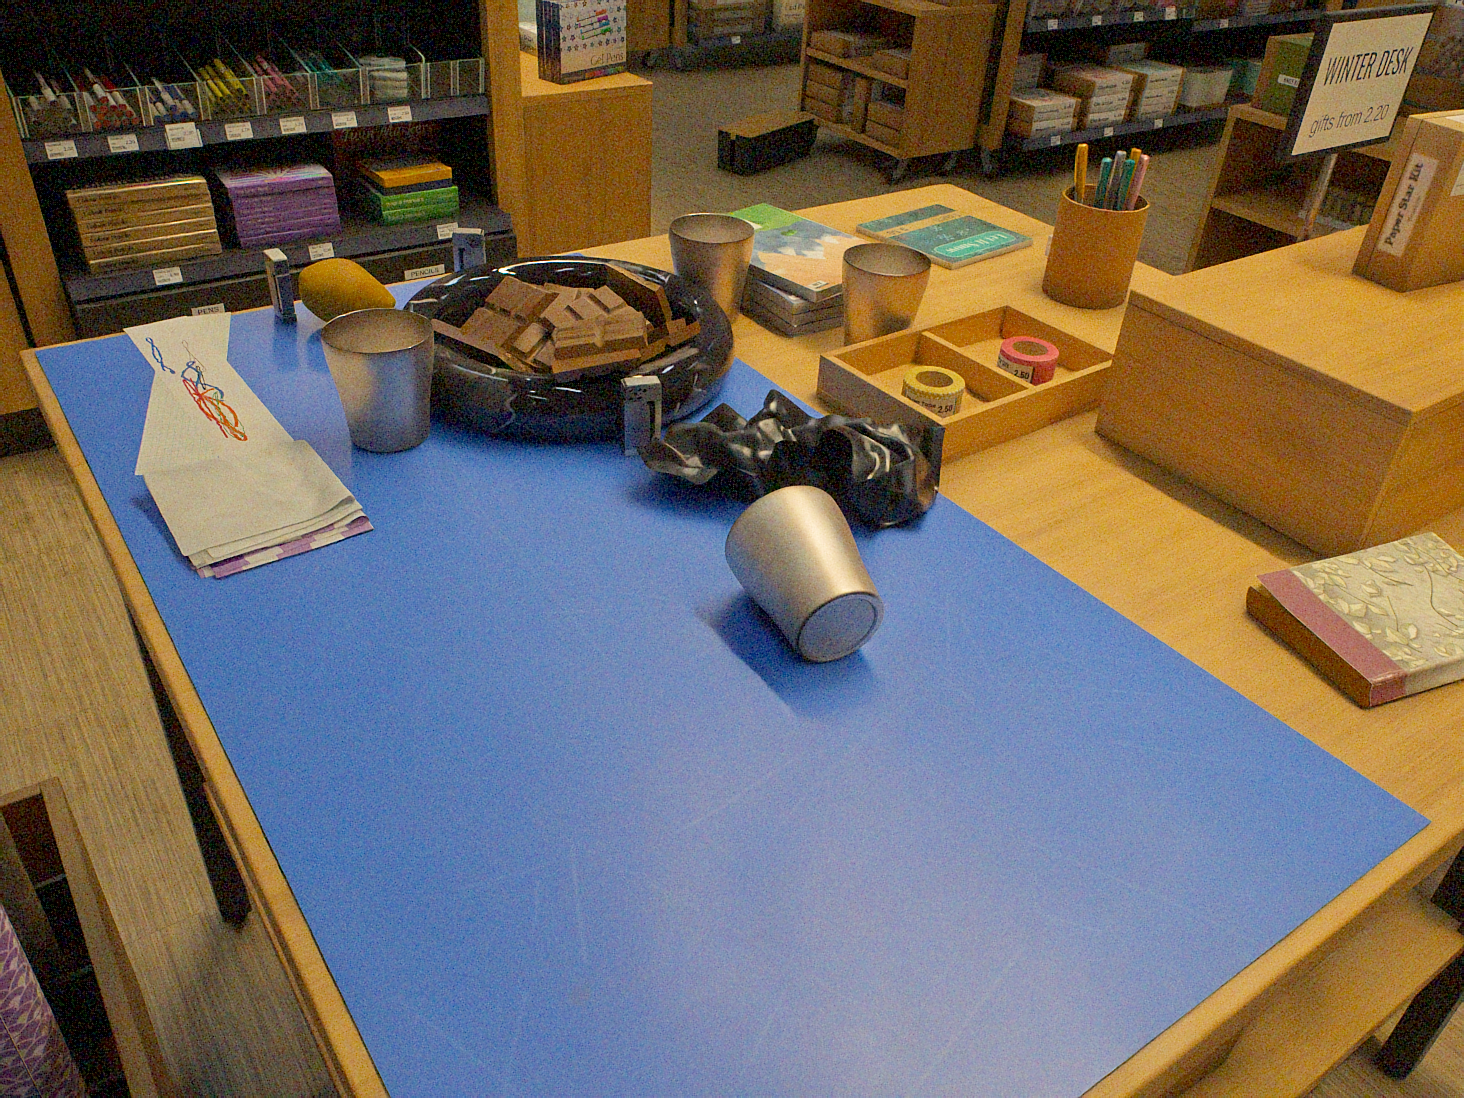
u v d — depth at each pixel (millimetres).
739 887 583
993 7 3852
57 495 2173
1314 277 982
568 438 927
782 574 711
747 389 1034
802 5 5337
